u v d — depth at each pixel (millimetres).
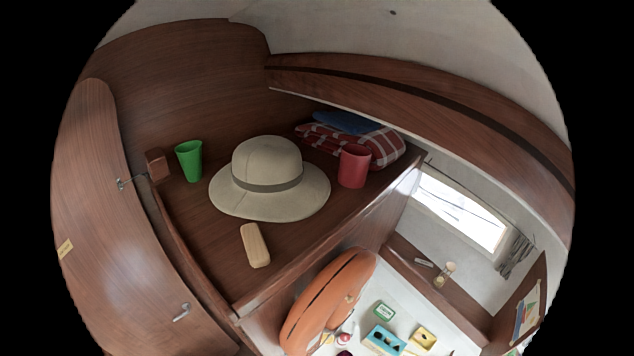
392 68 300
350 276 380
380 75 324
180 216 440
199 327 831
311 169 603
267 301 311
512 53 105
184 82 463
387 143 691
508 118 170
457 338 731
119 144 333
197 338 847
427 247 910
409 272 812
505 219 542
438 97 253
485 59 163
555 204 119
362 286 514
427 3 144
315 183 546
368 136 660
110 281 384
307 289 372
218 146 664
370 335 816
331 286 362
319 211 496
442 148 298
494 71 163
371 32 298
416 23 210
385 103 341
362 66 347
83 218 277
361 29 309
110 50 197
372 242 744
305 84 503
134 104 369
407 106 307
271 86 671
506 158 192
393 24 249
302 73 492
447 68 236
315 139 766
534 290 328
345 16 295
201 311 804
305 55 471
